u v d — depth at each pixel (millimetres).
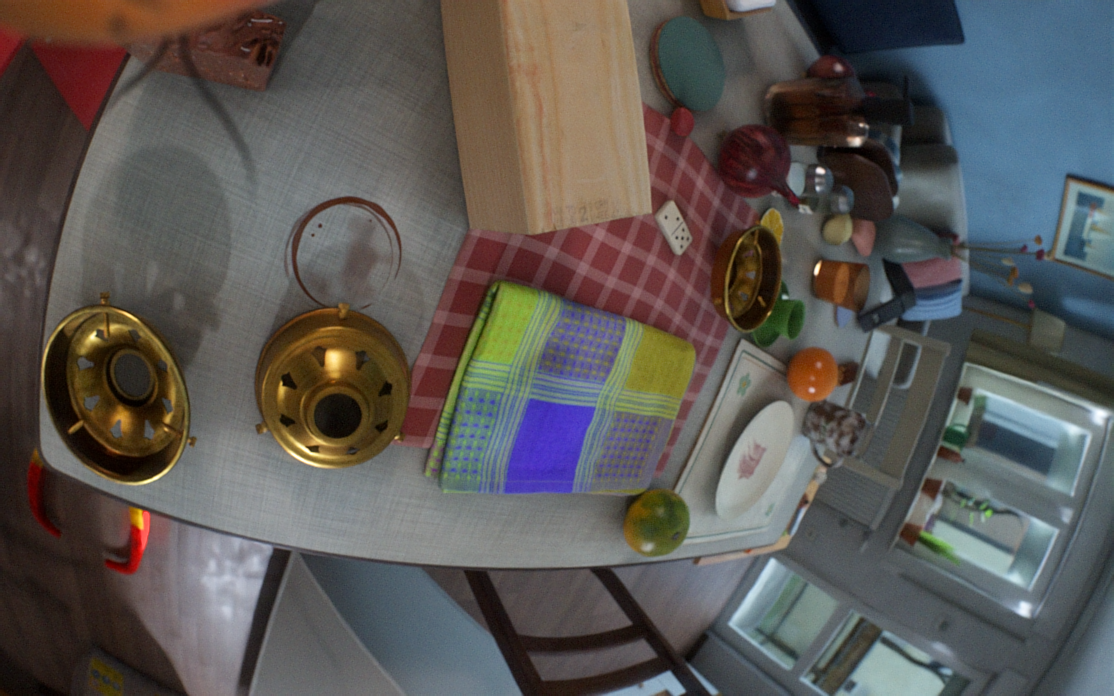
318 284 250
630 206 244
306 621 774
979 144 993
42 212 469
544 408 347
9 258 424
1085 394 1007
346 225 250
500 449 337
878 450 2140
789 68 439
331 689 691
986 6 514
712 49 350
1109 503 718
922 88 994
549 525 405
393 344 276
